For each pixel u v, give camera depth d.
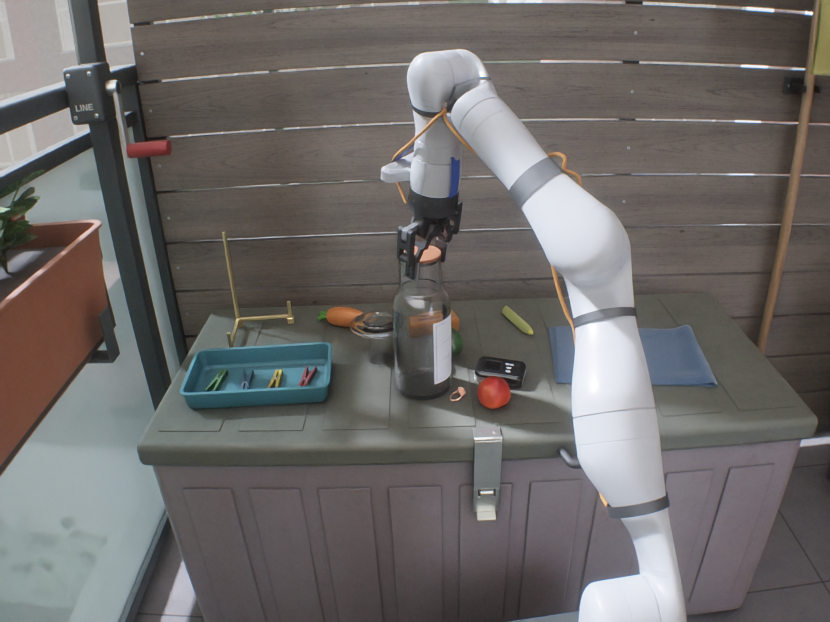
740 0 1.245
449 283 1.536
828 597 1.275
